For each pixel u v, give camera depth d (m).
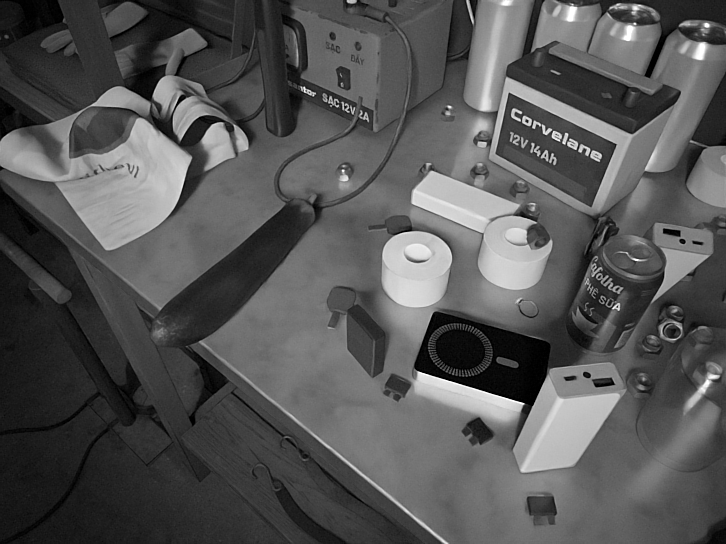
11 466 1.289
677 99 0.553
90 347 1.128
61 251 1.760
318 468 1.059
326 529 0.987
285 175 0.652
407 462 0.418
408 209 0.613
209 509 1.225
